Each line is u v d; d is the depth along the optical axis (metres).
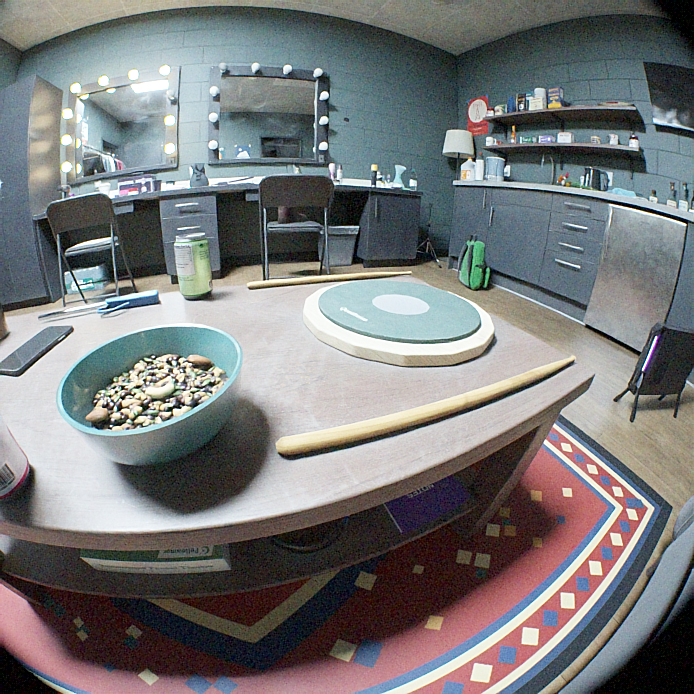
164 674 0.167
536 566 0.347
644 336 1.017
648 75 0.616
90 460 0.165
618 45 0.716
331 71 2.194
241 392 0.267
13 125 1.023
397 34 2.148
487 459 0.400
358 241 2.670
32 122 1.132
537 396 0.251
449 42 2.138
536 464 0.601
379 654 0.252
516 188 1.845
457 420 0.230
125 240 2.238
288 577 0.305
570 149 1.554
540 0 0.918
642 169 1.086
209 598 0.336
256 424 0.228
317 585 0.384
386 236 2.536
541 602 0.269
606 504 0.417
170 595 0.248
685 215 0.648
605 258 1.220
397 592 0.364
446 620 0.295
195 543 0.142
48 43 1.020
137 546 0.129
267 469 0.185
